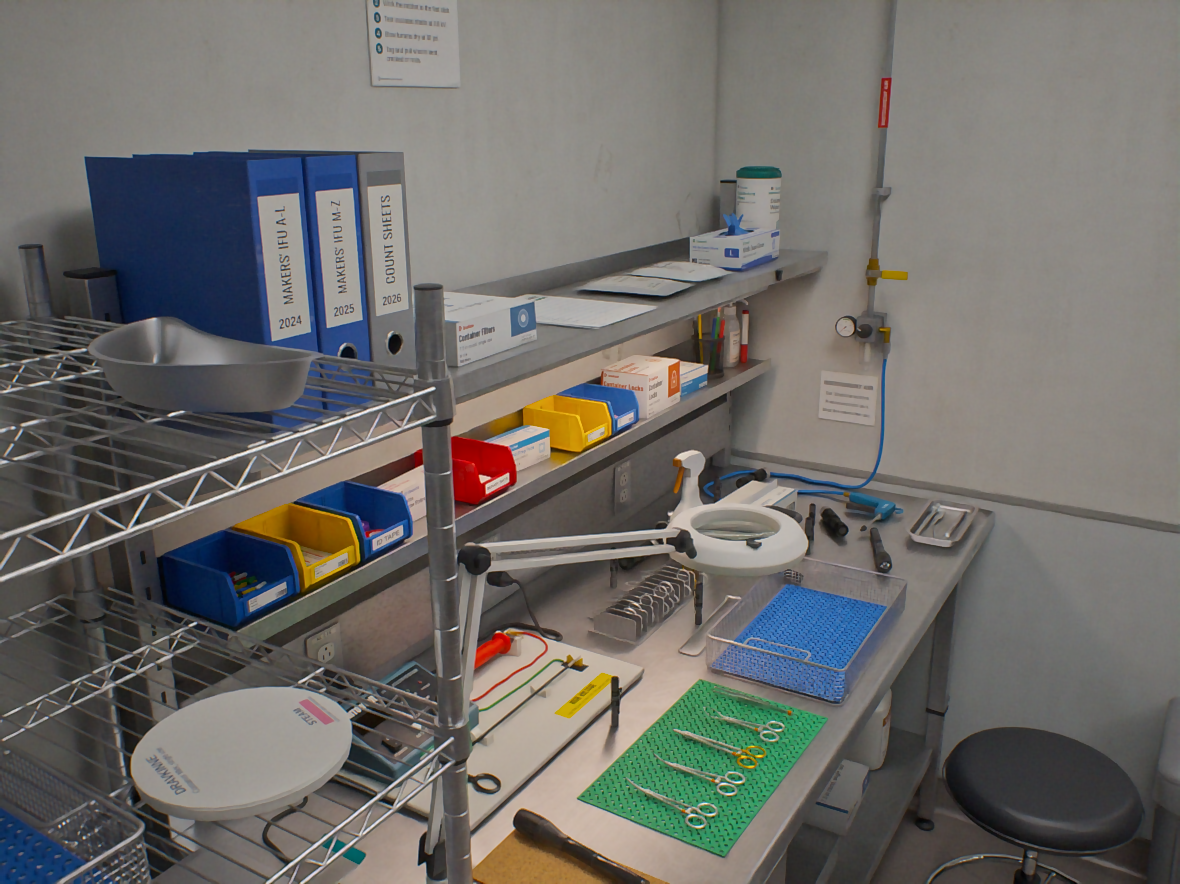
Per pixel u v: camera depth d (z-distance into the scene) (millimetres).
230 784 892
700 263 2332
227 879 1120
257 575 1425
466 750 1004
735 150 2687
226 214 1105
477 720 1645
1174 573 2401
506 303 1574
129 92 1291
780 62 2567
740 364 2677
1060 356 2408
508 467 1796
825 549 2334
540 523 2089
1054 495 2496
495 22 1874
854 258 2599
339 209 1191
